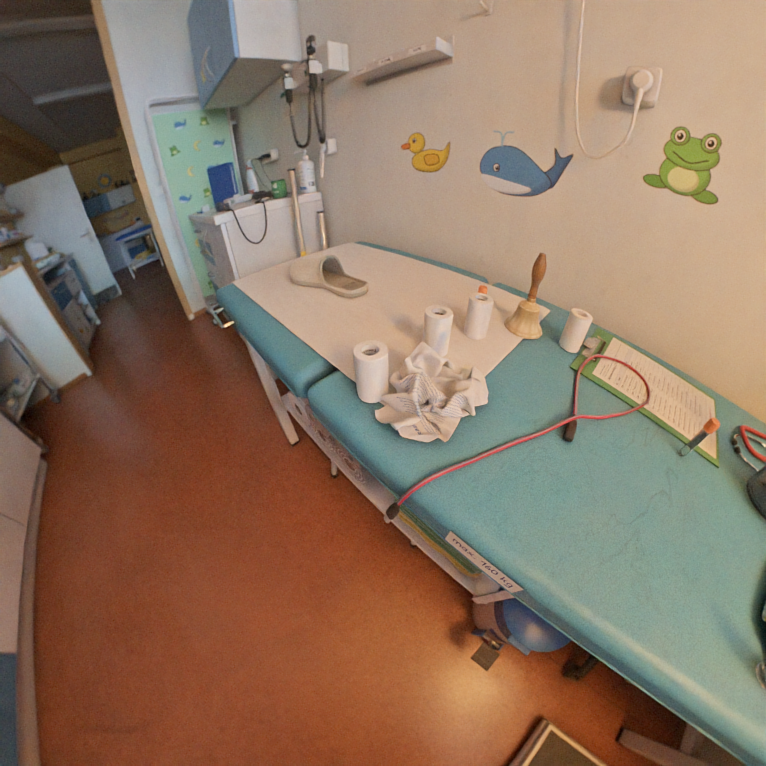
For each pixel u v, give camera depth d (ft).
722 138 0.615
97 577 1.924
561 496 0.844
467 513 0.841
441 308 1.360
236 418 4.026
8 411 2.663
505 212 2.004
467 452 1.025
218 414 4.086
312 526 2.812
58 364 4.265
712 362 1.200
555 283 2.004
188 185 4.272
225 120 4.033
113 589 1.880
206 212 3.608
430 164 2.227
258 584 2.267
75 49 2.722
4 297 2.786
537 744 0.956
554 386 1.276
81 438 3.528
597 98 0.988
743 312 0.923
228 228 2.887
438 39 1.226
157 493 2.948
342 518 2.894
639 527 0.691
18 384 3.022
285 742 1.133
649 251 1.295
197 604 1.998
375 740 1.195
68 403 4.242
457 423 1.115
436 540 1.641
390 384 1.313
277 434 3.803
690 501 0.703
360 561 2.520
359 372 1.120
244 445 3.644
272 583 2.291
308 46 1.740
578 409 1.150
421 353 1.206
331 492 3.143
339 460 2.448
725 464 0.776
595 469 0.905
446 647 1.818
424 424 1.122
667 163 0.920
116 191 12.161
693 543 0.582
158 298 8.455
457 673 1.619
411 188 2.553
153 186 4.283
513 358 1.453
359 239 3.607
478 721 1.260
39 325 3.611
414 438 1.048
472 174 2.007
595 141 1.175
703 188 0.832
